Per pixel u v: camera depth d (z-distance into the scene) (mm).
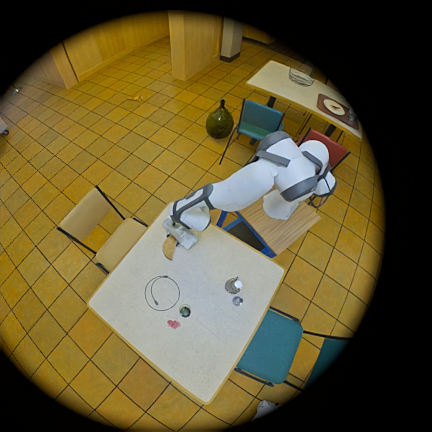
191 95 2759
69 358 1425
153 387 1318
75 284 1688
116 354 1432
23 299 1647
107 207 1265
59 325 1543
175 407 1245
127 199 2036
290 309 1487
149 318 868
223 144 2285
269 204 992
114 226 1911
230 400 1240
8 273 1762
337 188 1939
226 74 2999
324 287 1532
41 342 1481
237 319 841
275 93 1533
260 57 3300
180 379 752
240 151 2223
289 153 473
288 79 1642
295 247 1704
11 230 1972
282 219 1011
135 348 816
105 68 3383
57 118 2773
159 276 942
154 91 2870
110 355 1430
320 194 700
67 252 1824
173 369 771
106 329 1517
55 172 2278
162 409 1243
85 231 1194
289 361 977
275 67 1753
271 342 1034
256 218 1023
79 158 2345
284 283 1581
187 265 961
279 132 493
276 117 1368
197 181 2077
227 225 1695
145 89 2911
